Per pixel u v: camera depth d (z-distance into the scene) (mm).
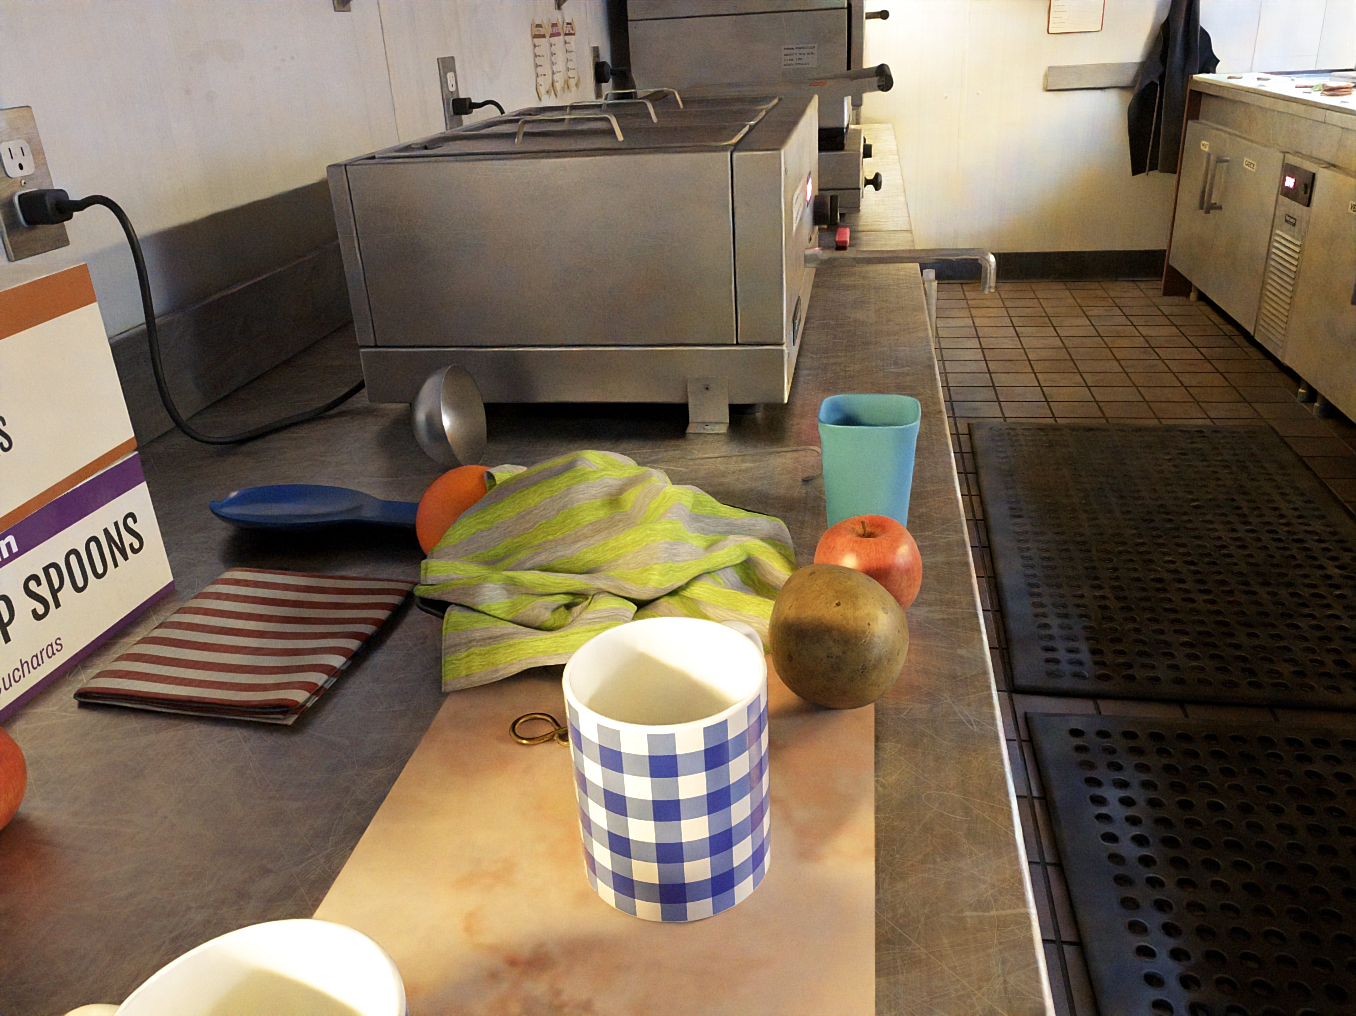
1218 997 1420
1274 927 1521
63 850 492
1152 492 2892
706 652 465
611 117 979
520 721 557
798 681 529
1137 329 4307
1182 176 4494
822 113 1759
